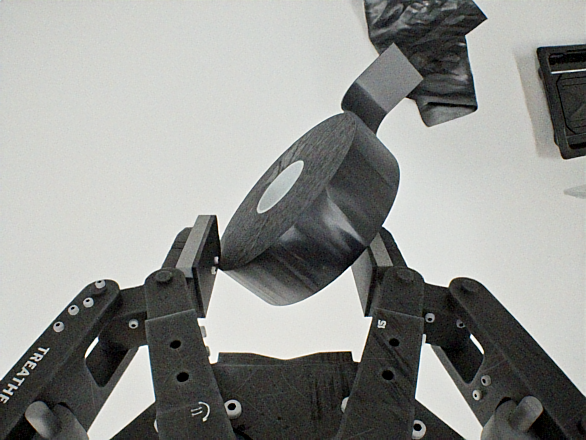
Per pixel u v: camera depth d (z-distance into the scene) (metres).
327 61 0.335
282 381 0.070
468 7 0.316
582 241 0.344
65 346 0.074
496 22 0.329
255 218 0.141
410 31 0.324
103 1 0.333
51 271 0.354
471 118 0.337
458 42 0.317
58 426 0.062
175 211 0.347
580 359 0.353
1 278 0.356
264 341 0.355
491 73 0.333
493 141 0.338
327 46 0.334
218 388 0.062
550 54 0.302
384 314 0.079
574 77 0.327
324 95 0.338
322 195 0.106
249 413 0.063
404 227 0.345
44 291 0.356
